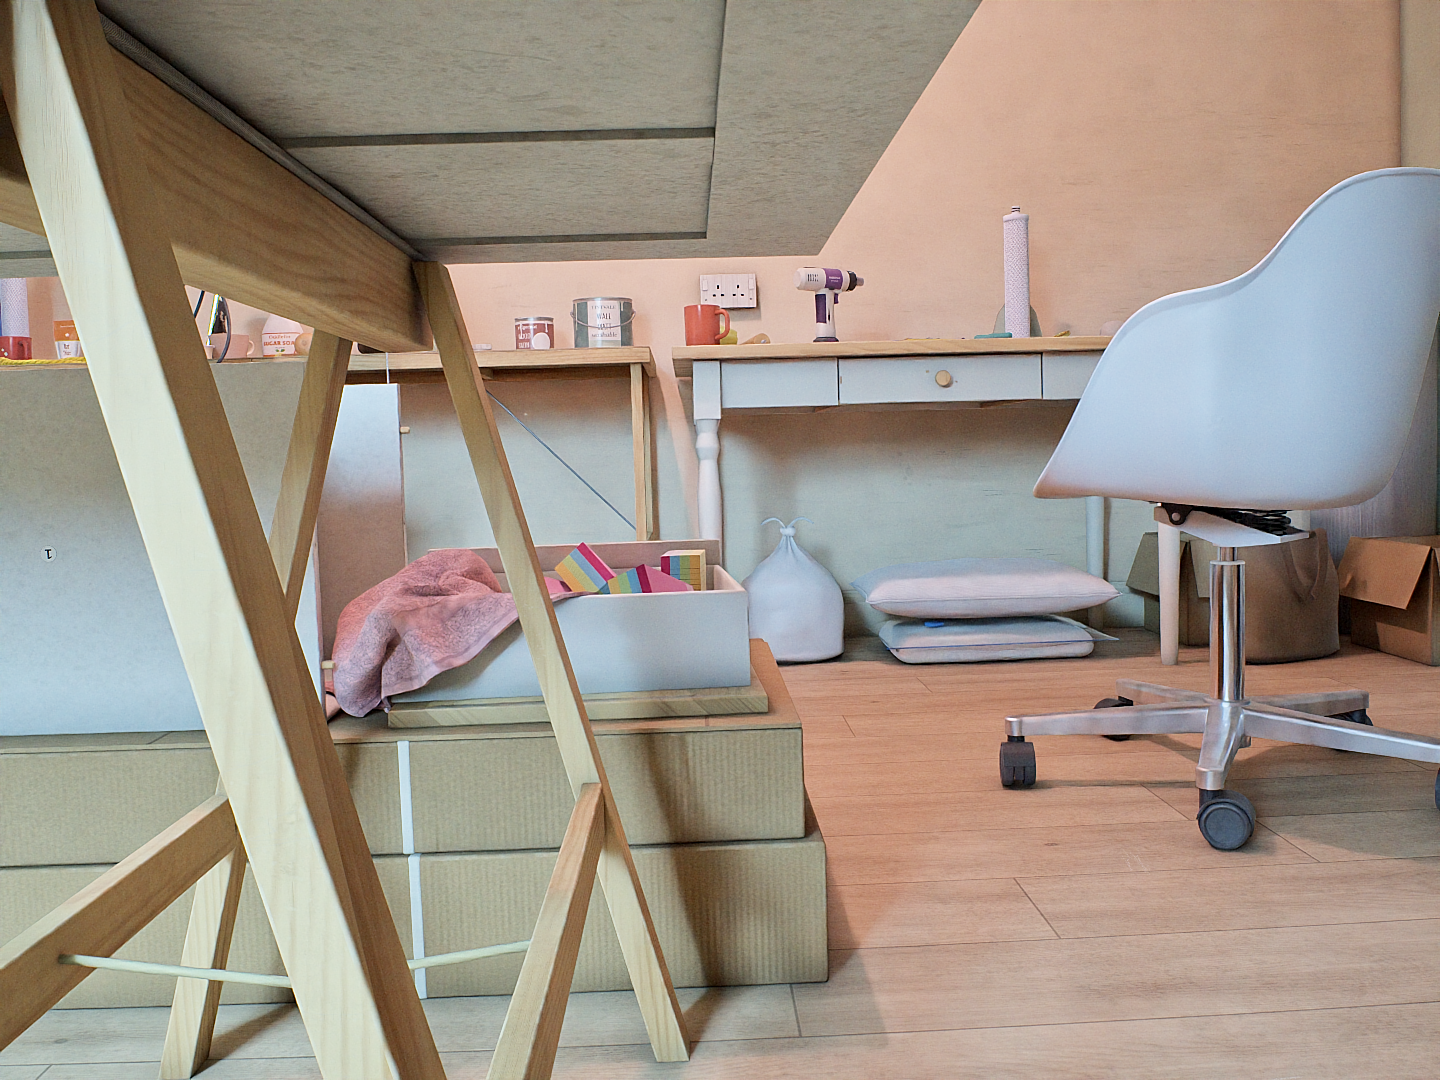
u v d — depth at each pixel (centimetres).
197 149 55.2
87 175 37.1
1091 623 333.9
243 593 38.8
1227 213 337.6
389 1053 39.4
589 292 332.7
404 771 116.3
